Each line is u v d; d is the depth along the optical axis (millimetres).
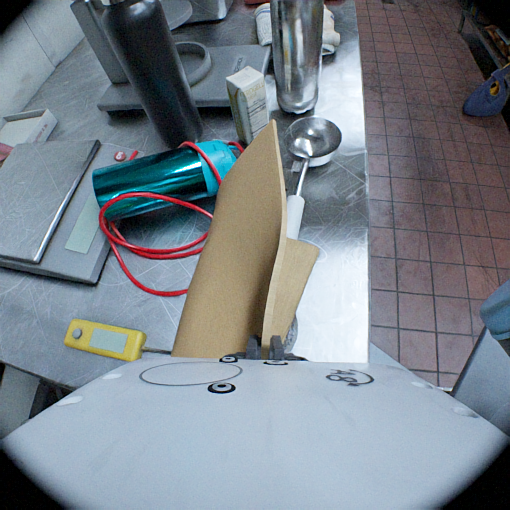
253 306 205
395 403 54
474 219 1271
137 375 72
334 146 384
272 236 195
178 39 625
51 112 563
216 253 259
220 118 467
